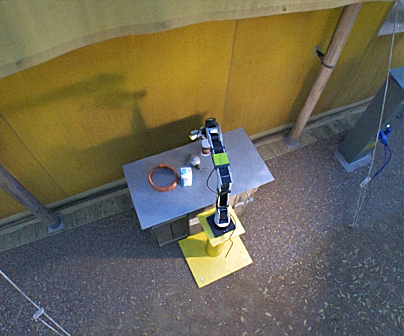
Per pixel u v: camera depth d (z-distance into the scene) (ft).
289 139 9.207
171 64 5.442
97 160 6.989
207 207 5.997
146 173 5.796
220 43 5.451
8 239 7.252
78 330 6.098
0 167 4.904
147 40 4.749
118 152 7.086
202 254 7.315
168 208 5.396
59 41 2.480
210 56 5.648
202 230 7.357
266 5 3.034
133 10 2.558
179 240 7.286
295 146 9.372
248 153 6.146
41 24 2.241
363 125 7.852
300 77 7.520
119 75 5.141
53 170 6.542
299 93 8.189
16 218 7.504
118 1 2.422
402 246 7.478
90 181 7.612
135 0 2.473
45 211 6.766
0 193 6.330
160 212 5.345
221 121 7.779
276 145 9.385
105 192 8.177
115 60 4.823
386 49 7.982
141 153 7.534
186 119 7.087
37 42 2.349
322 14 5.751
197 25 4.891
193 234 7.325
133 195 5.516
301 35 6.113
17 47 2.286
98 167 7.248
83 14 2.383
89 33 2.587
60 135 5.725
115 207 7.997
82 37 2.586
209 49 5.480
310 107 7.722
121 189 8.311
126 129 6.497
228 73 6.292
